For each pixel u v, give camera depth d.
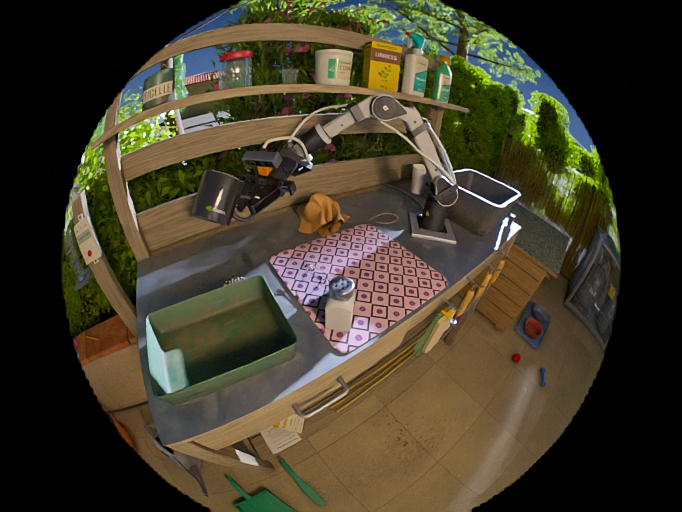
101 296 0.851
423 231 0.682
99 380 0.595
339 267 0.549
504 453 0.764
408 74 0.626
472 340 1.357
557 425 0.757
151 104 0.292
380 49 0.516
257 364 0.315
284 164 0.522
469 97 1.888
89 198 0.697
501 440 0.835
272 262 0.549
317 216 0.654
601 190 1.345
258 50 0.866
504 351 1.281
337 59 0.455
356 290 0.497
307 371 0.356
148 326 0.328
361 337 0.410
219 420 0.276
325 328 0.420
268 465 0.705
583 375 0.984
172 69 0.278
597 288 1.259
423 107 1.636
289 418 0.811
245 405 0.302
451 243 0.660
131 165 0.404
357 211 0.770
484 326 1.442
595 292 1.285
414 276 0.540
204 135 0.491
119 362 0.675
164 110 0.297
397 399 1.078
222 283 0.483
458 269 0.573
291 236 0.639
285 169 0.523
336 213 0.663
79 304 0.717
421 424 0.970
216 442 0.311
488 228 0.681
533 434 0.796
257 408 0.301
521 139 2.230
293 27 0.420
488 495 0.542
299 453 0.849
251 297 0.454
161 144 0.432
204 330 0.389
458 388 1.113
